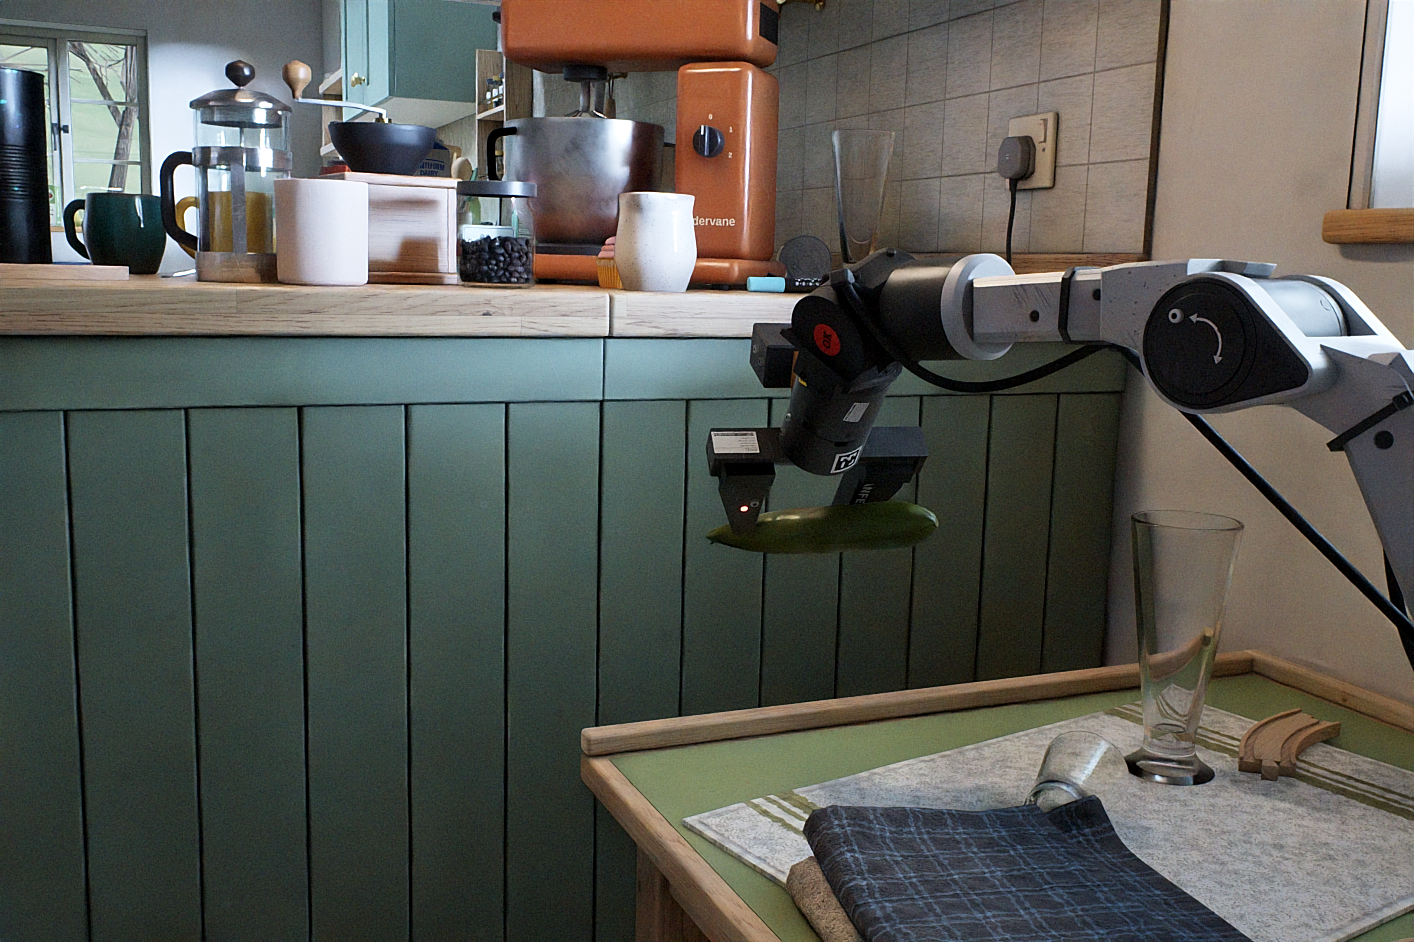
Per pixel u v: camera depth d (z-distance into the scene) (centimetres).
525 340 119.7
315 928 120.6
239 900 117.5
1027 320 68.5
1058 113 155.2
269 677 115.6
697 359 126.6
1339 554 61.7
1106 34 147.2
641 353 124.2
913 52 183.0
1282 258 127.4
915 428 92.8
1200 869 85.1
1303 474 126.2
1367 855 87.8
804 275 167.9
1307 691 123.3
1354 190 120.0
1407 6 117.0
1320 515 124.6
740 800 95.2
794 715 109.4
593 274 149.1
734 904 79.8
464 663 122.4
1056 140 155.7
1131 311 63.0
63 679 109.1
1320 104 122.8
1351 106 119.7
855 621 138.5
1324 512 124.1
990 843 80.6
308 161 722.9
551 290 122.0
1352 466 55.7
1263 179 129.2
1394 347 58.4
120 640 110.4
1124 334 63.4
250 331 108.7
